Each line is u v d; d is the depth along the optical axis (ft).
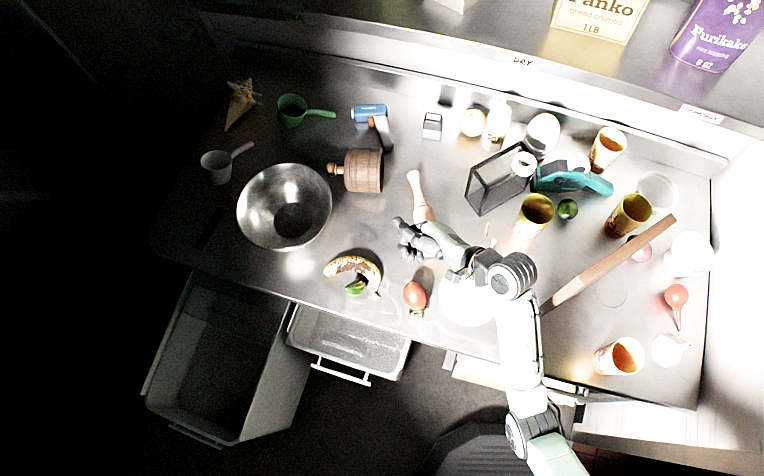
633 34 2.244
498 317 2.538
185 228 3.667
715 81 2.115
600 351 3.024
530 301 2.419
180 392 4.316
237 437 3.649
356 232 3.608
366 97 4.130
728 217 3.351
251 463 5.571
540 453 2.333
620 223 3.286
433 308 3.356
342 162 3.862
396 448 5.626
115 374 6.039
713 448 2.688
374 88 4.170
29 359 6.124
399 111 4.055
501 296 2.421
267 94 4.190
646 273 3.403
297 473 5.520
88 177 6.727
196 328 4.419
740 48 1.947
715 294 3.277
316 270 3.494
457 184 3.749
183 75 5.124
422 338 3.273
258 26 3.885
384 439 5.675
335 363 6.076
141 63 5.103
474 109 3.779
